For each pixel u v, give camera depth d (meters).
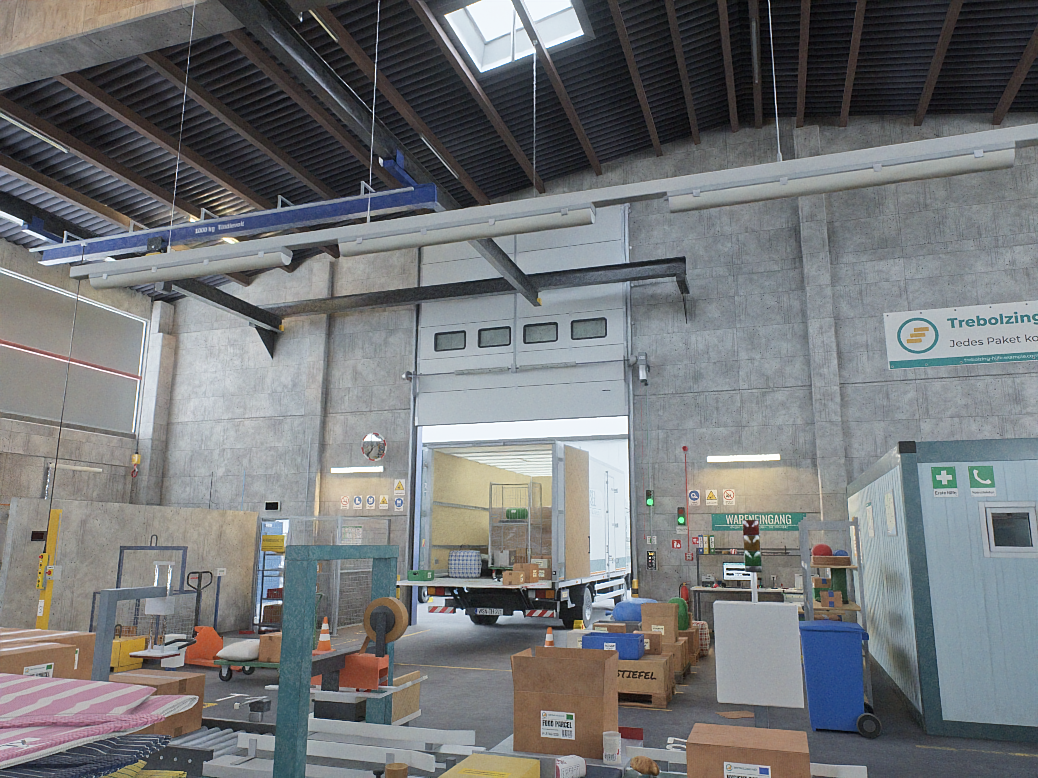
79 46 7.504
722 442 13.530
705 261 14.265
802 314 13.500
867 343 13.051
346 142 12.924
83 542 10.946
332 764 2.977
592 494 15.282
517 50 11.866
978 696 6.438
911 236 13.150
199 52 10.739
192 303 18.205
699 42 12.222
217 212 14.905
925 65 12.196
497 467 17.059
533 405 14.762
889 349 12.905
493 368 14.931
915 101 13.180
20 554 10.027
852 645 6.575
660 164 14.937
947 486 6.805
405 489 15.404
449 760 2.695
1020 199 12.696
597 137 14.457
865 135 13.738
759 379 13.528
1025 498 6.601
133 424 17.448
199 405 17.545
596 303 14.738
